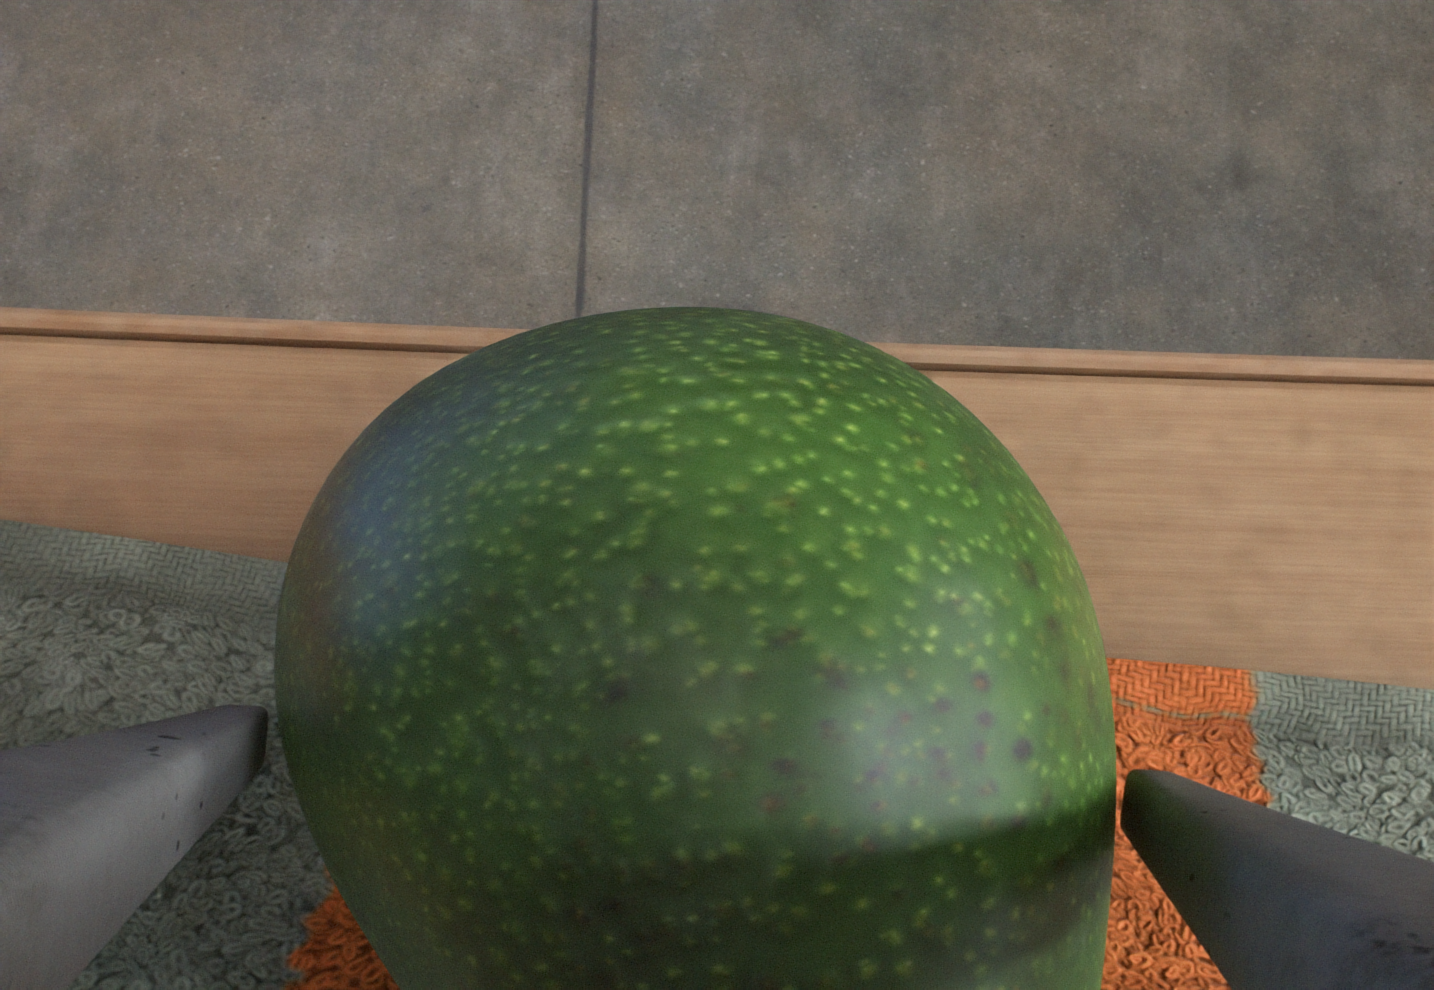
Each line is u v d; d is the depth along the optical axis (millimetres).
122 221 1268
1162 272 1303
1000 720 142
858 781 136
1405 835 204
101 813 121
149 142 1298
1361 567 223
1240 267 1308
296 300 1250
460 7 1367
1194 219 1324
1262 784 205
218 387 224
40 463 218
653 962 136
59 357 224
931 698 139
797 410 148
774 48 1369
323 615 152
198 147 1299
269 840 196
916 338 1267
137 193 1279
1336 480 228
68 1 1346
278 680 161
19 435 219
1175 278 1301
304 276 1258
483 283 1265
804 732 136
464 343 229
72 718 200
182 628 206
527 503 143
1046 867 144
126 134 1300
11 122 1298
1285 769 206
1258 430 230
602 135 1326
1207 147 1353
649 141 1326
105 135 1298
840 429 148
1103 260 1304
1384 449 230
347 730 147
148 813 129
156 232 1266
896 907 137
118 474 218
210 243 1265
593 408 148
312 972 190
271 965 190
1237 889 131
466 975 144
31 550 209
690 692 136
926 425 153
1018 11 1398
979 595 144
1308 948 116
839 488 143
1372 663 217
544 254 1278
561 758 137
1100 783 152
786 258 1289
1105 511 224
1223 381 233
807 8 1387
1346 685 211
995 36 1386
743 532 140
